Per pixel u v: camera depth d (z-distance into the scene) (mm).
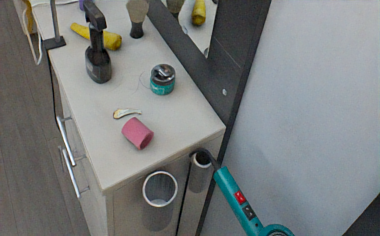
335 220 702
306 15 642
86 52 948
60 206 1476
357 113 595
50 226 1412
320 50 633
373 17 529
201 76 993
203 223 1313
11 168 1561
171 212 829
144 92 978
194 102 981
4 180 1517
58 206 1474
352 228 626
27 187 1511
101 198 835
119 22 1189
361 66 567
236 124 947
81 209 1481
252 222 705
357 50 566
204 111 963
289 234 665
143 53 1095
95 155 813
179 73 1055
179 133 896
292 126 749
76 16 1175
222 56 871
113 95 952
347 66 590
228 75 867
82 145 854
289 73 718
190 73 1050
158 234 1104
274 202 876
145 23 1208
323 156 689
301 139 734
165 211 792
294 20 671
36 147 1655
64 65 1004
